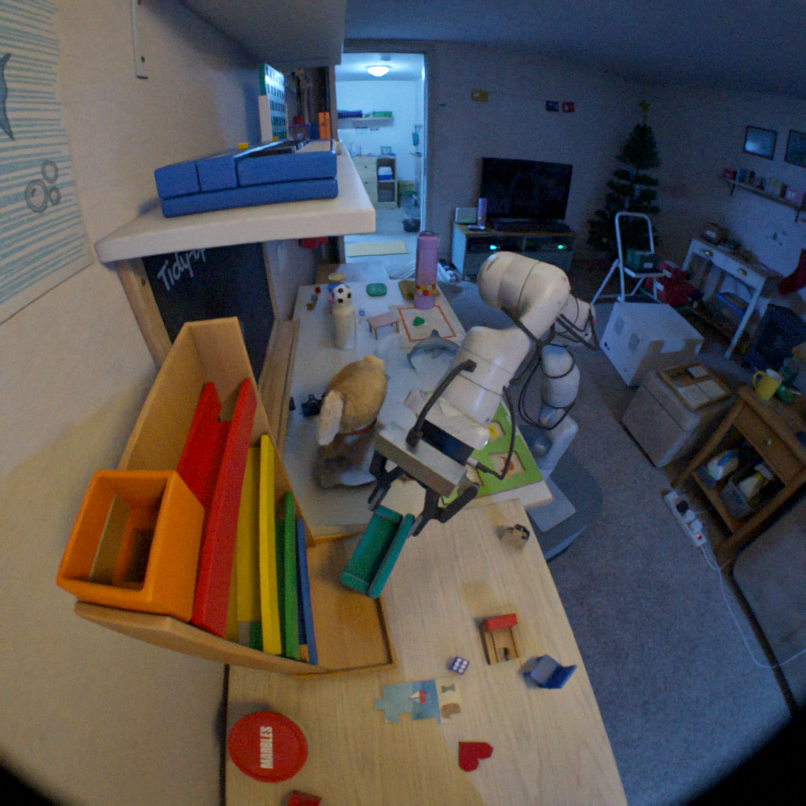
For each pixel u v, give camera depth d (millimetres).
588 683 216
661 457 1150
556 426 782
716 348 1917
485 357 335
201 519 112
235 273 596
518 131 2729
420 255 1048
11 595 86
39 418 155
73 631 116
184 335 204
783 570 422
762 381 731
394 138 5178
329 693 249
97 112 211
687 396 1105
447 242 3264
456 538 434
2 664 54
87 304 219
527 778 130
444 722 211
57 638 101
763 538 561
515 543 405
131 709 119
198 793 103
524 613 321
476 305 2607
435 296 1245
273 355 814
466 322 2401
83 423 198
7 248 135
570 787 103
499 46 2245
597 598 798
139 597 63
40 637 89
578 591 840
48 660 84
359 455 576
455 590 365
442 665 277
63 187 183
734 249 1808
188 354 207
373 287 1307
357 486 604
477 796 122
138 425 136
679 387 1164
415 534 354
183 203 257
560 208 2933
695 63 1342
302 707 231
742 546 735
